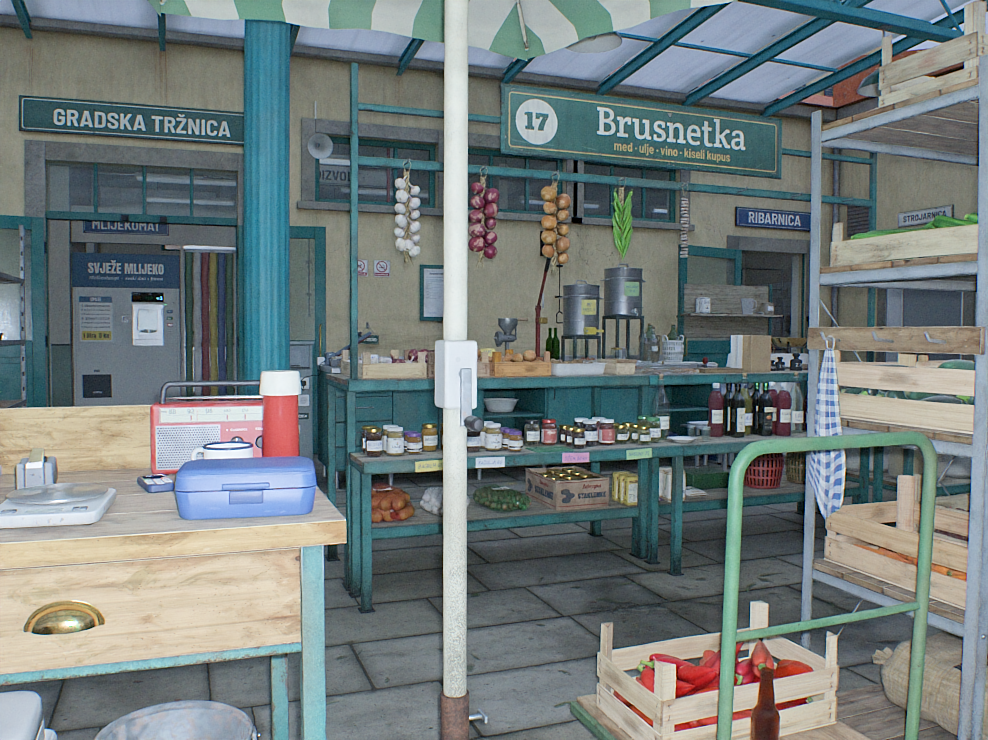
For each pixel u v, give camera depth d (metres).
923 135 2.174
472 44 2.652
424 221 8.043
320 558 1.244
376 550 4.268
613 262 8.806
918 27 5.384
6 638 1.078
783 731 1.875
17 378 6.732
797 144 9.621
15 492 1.238
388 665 2.785
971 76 1.845
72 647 1.108
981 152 1.707
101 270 8.916
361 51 7.641
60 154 6.860
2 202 6.729
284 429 1.479
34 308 6.775
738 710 1.825
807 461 2.220
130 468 1.649
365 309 7.872
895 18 5.307
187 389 9.364
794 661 2.024
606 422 3.784
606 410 6.644
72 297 8.826
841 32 7.414
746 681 1.973
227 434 1.604
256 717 2.388
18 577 1.081
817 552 4.234
